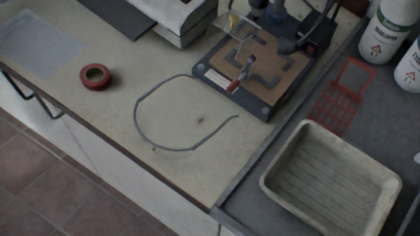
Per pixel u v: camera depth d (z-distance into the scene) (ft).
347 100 2.854
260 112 2.600
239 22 2.919
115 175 4.214
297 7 3.183
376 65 3.050
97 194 5.181
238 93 2.637
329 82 2.855
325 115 2.752
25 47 2.601
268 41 2.830
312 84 2.833
